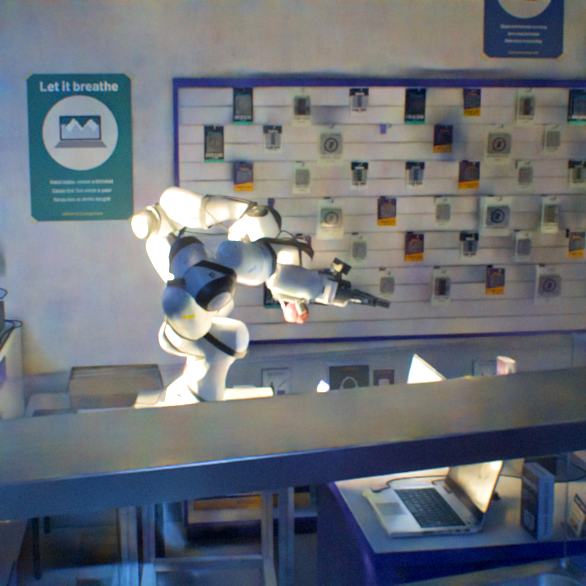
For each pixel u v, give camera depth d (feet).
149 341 15.342
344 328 15.646
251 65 14.999
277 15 14.952
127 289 15.195
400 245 15.590
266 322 15.512
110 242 15.069
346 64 15.183
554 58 15.588
